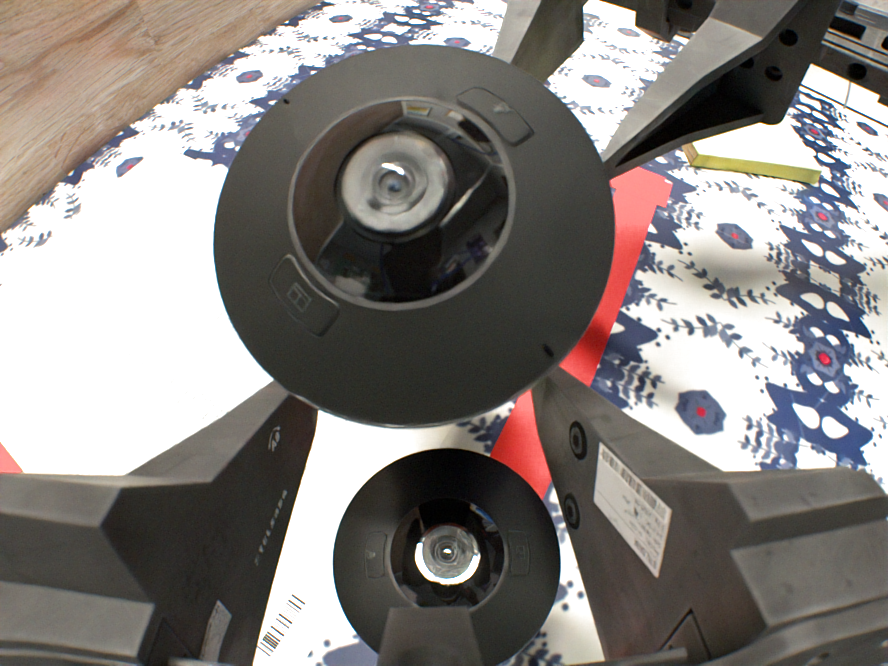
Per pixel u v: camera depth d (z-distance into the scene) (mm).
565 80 522
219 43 527
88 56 383
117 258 358
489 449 284
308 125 70
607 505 84
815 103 555
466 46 561
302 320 67
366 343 66
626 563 78
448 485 135
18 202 381
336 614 231
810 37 107
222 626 71
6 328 317
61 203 398
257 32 572
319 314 66
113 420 282
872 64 107
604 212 72
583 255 70
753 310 348
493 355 67
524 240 66
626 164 124
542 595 123
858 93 688
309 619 228
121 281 345
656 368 318
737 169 440
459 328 66
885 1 848
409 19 607
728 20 108
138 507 52
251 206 70
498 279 65
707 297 353
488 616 116
